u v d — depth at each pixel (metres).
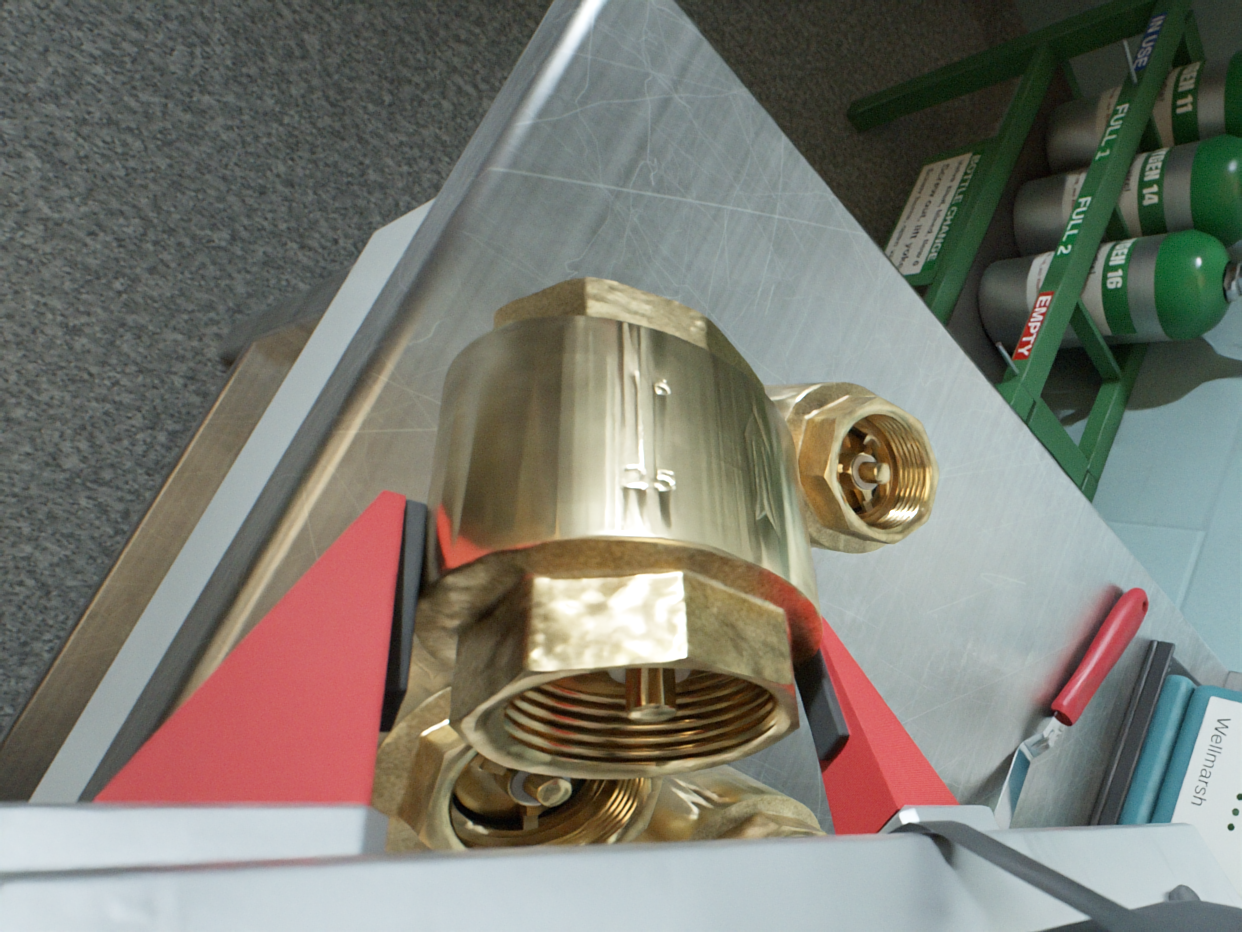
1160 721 0.484
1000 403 0.300
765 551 0.087
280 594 0.133
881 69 1.112
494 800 0.132
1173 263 0.695
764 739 0.101
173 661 0.133
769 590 0.089
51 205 0.534
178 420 0.607
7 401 0.537
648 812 0.140
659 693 0.087
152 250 0.577
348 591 0.063
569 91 0.153
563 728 0.092
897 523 0.186
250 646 0.054
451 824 0.113
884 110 1.041
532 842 0.136
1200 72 0.764
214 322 0.612
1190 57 0.813
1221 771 0.449
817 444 0.162
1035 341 0.687
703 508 0.081
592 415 0.079
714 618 0.081
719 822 0.169
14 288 0.529
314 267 0.654
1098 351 0.799
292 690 0.054
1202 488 0.776
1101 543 0.403
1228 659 0.695
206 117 0.585
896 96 1.011
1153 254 0.708
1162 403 0.844
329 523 0.136
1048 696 0.389
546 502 0.073
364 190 0.670
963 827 0.065
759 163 0.191
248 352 0.505
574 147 0.156
